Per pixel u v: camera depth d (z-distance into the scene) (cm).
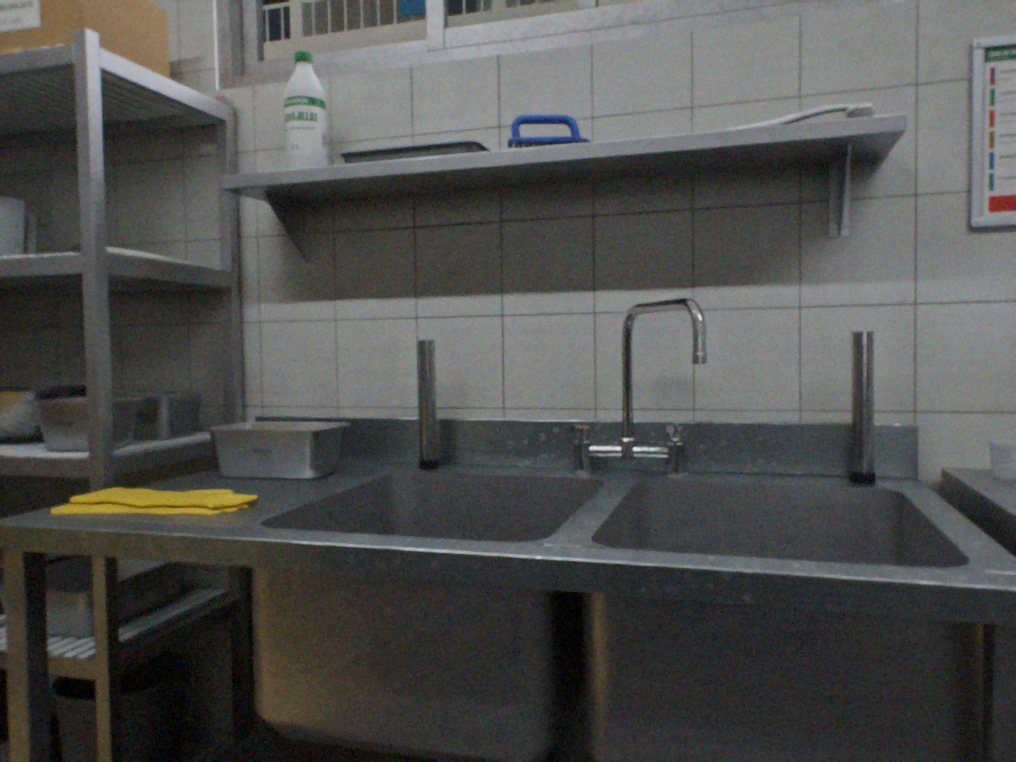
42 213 205.4
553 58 165.3
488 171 153.0
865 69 148.5
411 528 162.0
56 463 150.5
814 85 151.1
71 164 202.1
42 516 124.3
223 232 184.5
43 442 173.9
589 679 101.7
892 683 89.5
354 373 181.5
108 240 199.8
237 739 188.9
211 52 189.0
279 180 162.6
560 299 166.9
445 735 105.5
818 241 152.0
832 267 151.4
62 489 207.1
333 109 180.4
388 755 163.0
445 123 172.8
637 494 145.5
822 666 91.5
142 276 157.4
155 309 196.5
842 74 149.6
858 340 141.0
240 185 165.3
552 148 145.9
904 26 146.3
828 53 150.2
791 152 141.8
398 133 176.0
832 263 151.4
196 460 194.8
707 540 145.3
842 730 91.2
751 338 156.2
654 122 159.9
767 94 153.6
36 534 117.8
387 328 178.7
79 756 164.4
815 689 91.9
